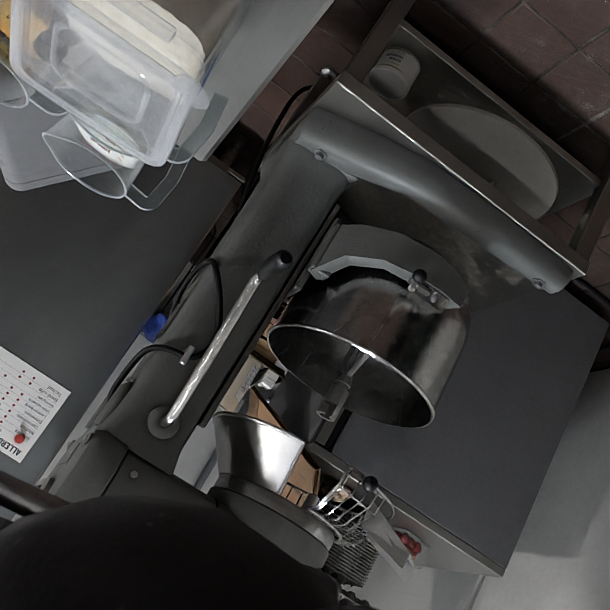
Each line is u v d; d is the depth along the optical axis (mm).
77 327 2280
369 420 2160
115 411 1560
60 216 2328
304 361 2007
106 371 2284
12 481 54
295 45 932
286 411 2469
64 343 2259
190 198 2483
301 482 2093
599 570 2262
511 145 1943
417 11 1924
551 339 2432
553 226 2339
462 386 2286
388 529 1608
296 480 2117
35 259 2277
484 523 2222
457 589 2756
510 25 1828
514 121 1893
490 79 1990
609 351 2741
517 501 2274
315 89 2206
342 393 1801
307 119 1784
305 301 1768
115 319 2323
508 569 2595
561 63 1848
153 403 1578
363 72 1725
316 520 1613
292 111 2487
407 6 1804
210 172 2524
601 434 2619
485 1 1806
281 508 1588
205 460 3298
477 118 1927
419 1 1896
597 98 1880
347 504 2303
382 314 1695
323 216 1805
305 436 2184
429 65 1877
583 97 1897
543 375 2394
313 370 2018
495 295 2080
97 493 1450
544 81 1915
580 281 2475
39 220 2303
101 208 2376
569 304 2484
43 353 2233
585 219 1888
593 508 2437
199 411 1616
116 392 1584
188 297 1696
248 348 1688
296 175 1789
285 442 1581
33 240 2285
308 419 2249
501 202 1781
